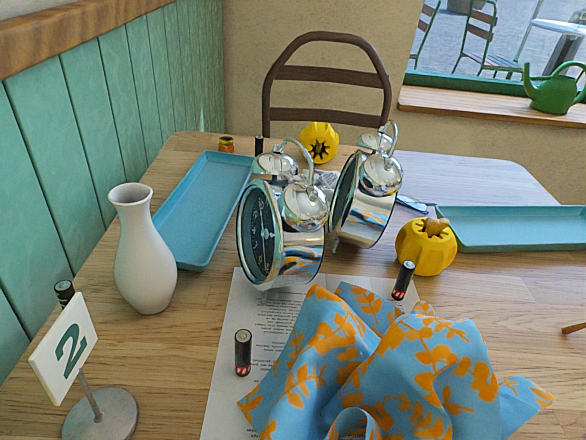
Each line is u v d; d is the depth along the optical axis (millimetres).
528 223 557
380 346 274
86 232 487
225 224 458
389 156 385
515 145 1603
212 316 372
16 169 349
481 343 258
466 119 1534
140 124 640
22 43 323
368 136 436
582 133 1569
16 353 370
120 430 274
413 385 245
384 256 471
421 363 252
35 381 303
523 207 566
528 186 664
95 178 499
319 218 320
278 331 365
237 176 582
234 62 1405
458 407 253
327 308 314
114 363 322
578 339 394
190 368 325
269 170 361
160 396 303
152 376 316
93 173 493
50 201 405
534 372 357
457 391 256
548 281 464
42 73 375
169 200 491
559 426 316
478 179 666
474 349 254
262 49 1377
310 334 309
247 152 662
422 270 436
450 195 611
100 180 514
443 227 429
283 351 325
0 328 345
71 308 222
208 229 472
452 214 549
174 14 774
